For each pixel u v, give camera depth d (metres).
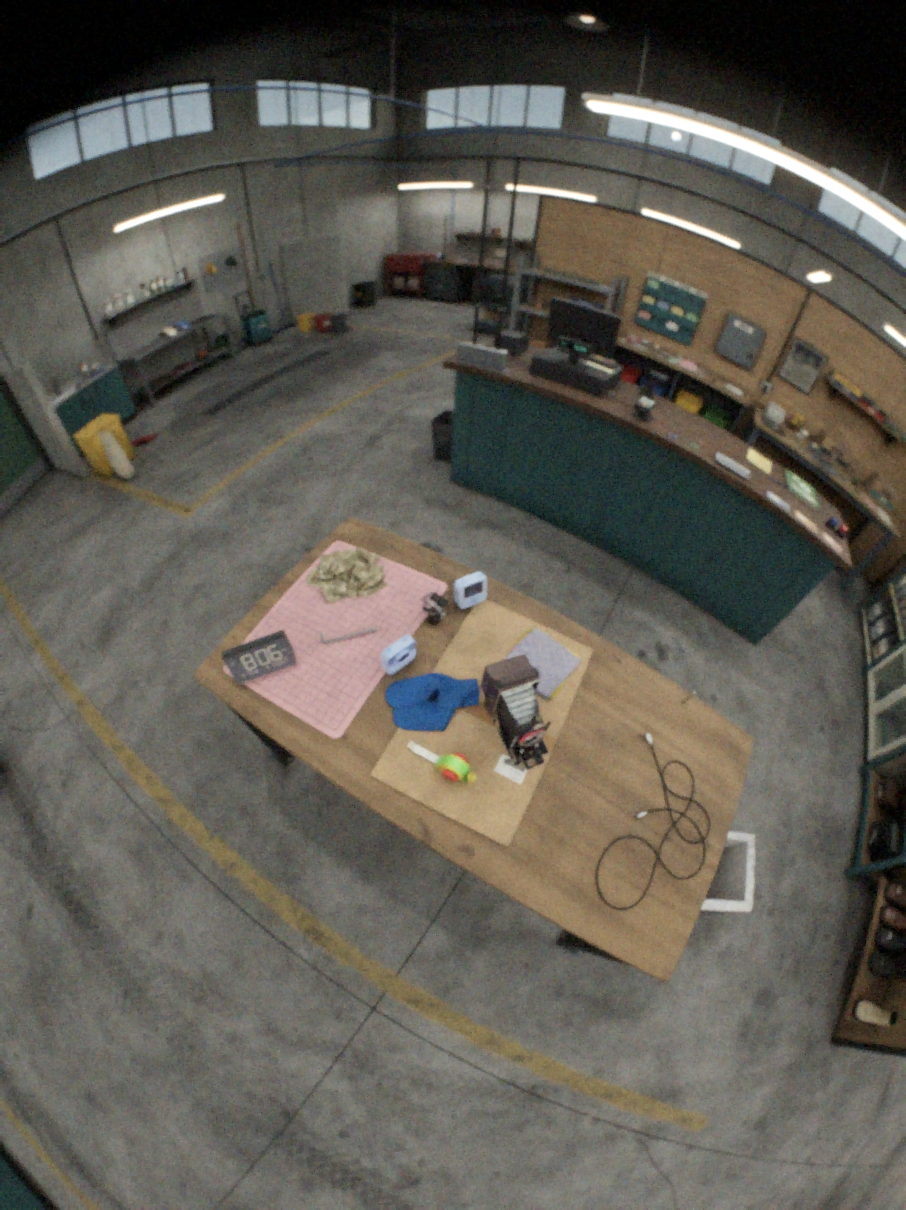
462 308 4.913
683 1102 1.279
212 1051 1.344
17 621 2.185
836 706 2.097
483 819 1.008
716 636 2.224
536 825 1.009
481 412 2.027
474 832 1.000
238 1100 1.262
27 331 1.484
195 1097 1.238
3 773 1.738
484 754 1.069
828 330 1.242
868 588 2.668
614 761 1.076
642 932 0.911
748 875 1.342
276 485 2.614
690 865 0.973
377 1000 1.495
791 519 1.376
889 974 1.095
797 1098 1.186
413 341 3.959
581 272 2.088
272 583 2.245
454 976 1.544
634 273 1.866
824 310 1.117
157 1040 1.326
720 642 2.209
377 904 1.645
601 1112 1.293
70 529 2.568
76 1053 1.209
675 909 0.931
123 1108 1.137
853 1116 1.025
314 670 1.146
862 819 1.716
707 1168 1.091
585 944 1.376
